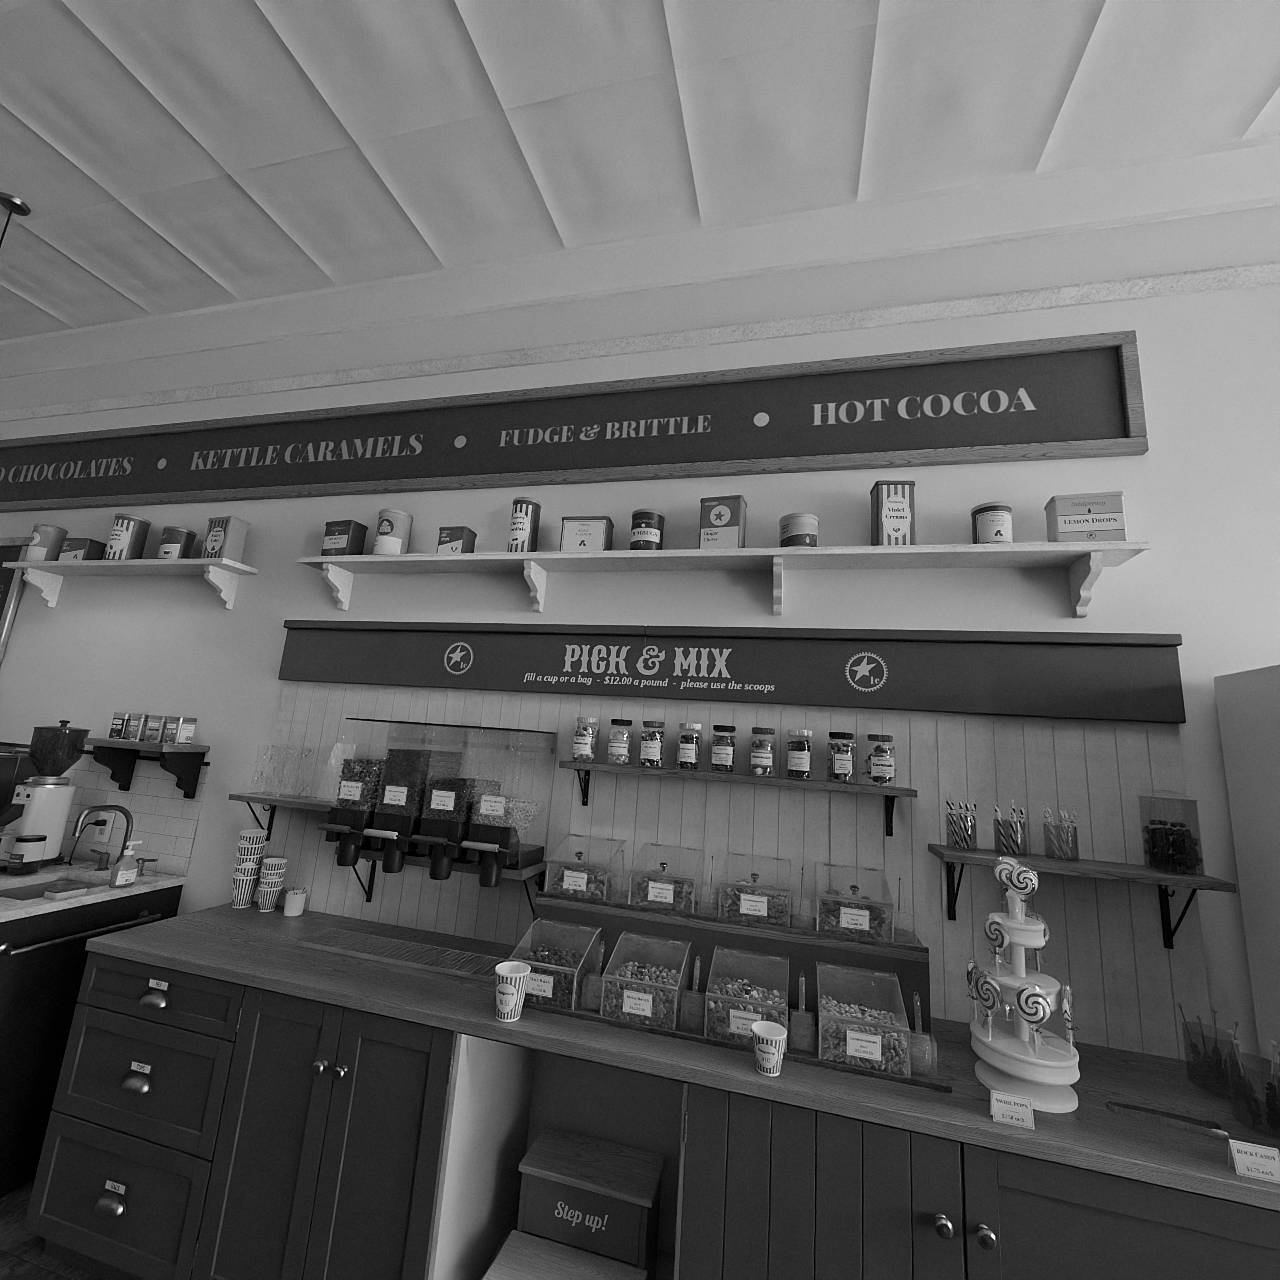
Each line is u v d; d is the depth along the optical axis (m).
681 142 2.003
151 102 1.998
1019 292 2.052
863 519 2.043
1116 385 1.911
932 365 2.078
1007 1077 1.314
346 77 1.877
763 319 2.305
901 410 2.072
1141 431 1.849
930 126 1.899
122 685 2.742
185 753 2.454
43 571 2.919
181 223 2.486
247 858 2.211
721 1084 1.295
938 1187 1.171
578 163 2.103
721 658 1.998
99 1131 1.663
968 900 1.706
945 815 1.766
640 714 2.065
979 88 1.780
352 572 2.523
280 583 2.634
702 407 2.270
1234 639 1.703
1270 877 1.445
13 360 3.423
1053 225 2.074
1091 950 1.611
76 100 1.999
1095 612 1.806
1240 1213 1.057
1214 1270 1.056
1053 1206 1.128
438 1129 1.434
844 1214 1.200
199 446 2.923
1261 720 1.482
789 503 2.122
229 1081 1.597
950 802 1.664
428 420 2.594
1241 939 1.560
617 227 2.355
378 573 2.511
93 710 2.754
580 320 2.525
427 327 2.736
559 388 2.436
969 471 1.988
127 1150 1.629
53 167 2.263
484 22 1.709
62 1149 1.690
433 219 2.371
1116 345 1.928
